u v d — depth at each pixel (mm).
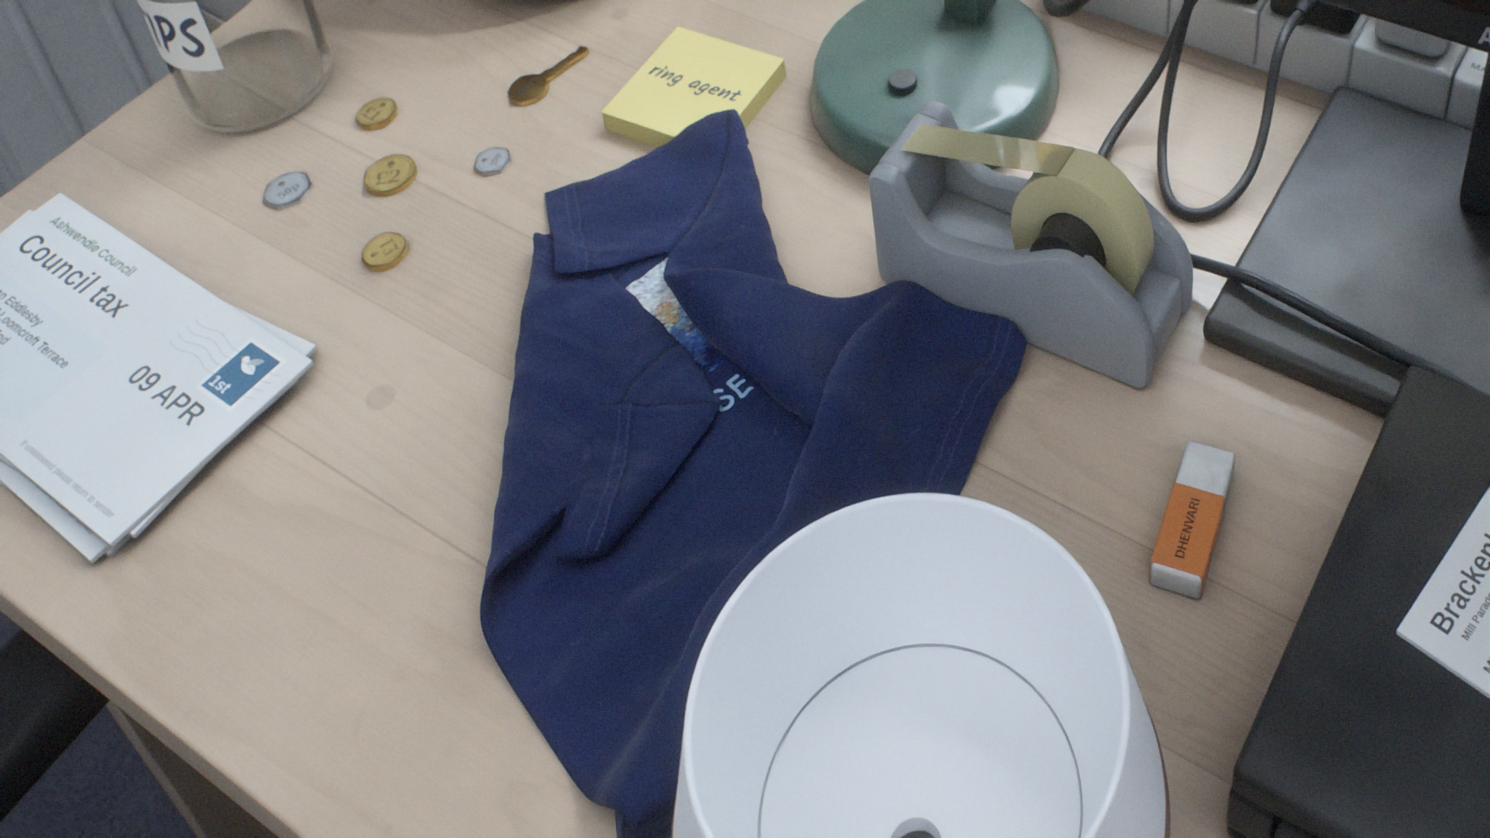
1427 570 522
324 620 591
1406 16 600
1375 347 628
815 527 463
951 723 475
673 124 767
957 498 466
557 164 768
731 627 446
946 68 761
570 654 569
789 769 468
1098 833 393
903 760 468
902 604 486
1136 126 760
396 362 682
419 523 620
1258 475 610
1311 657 502
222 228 751
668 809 506
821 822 456
